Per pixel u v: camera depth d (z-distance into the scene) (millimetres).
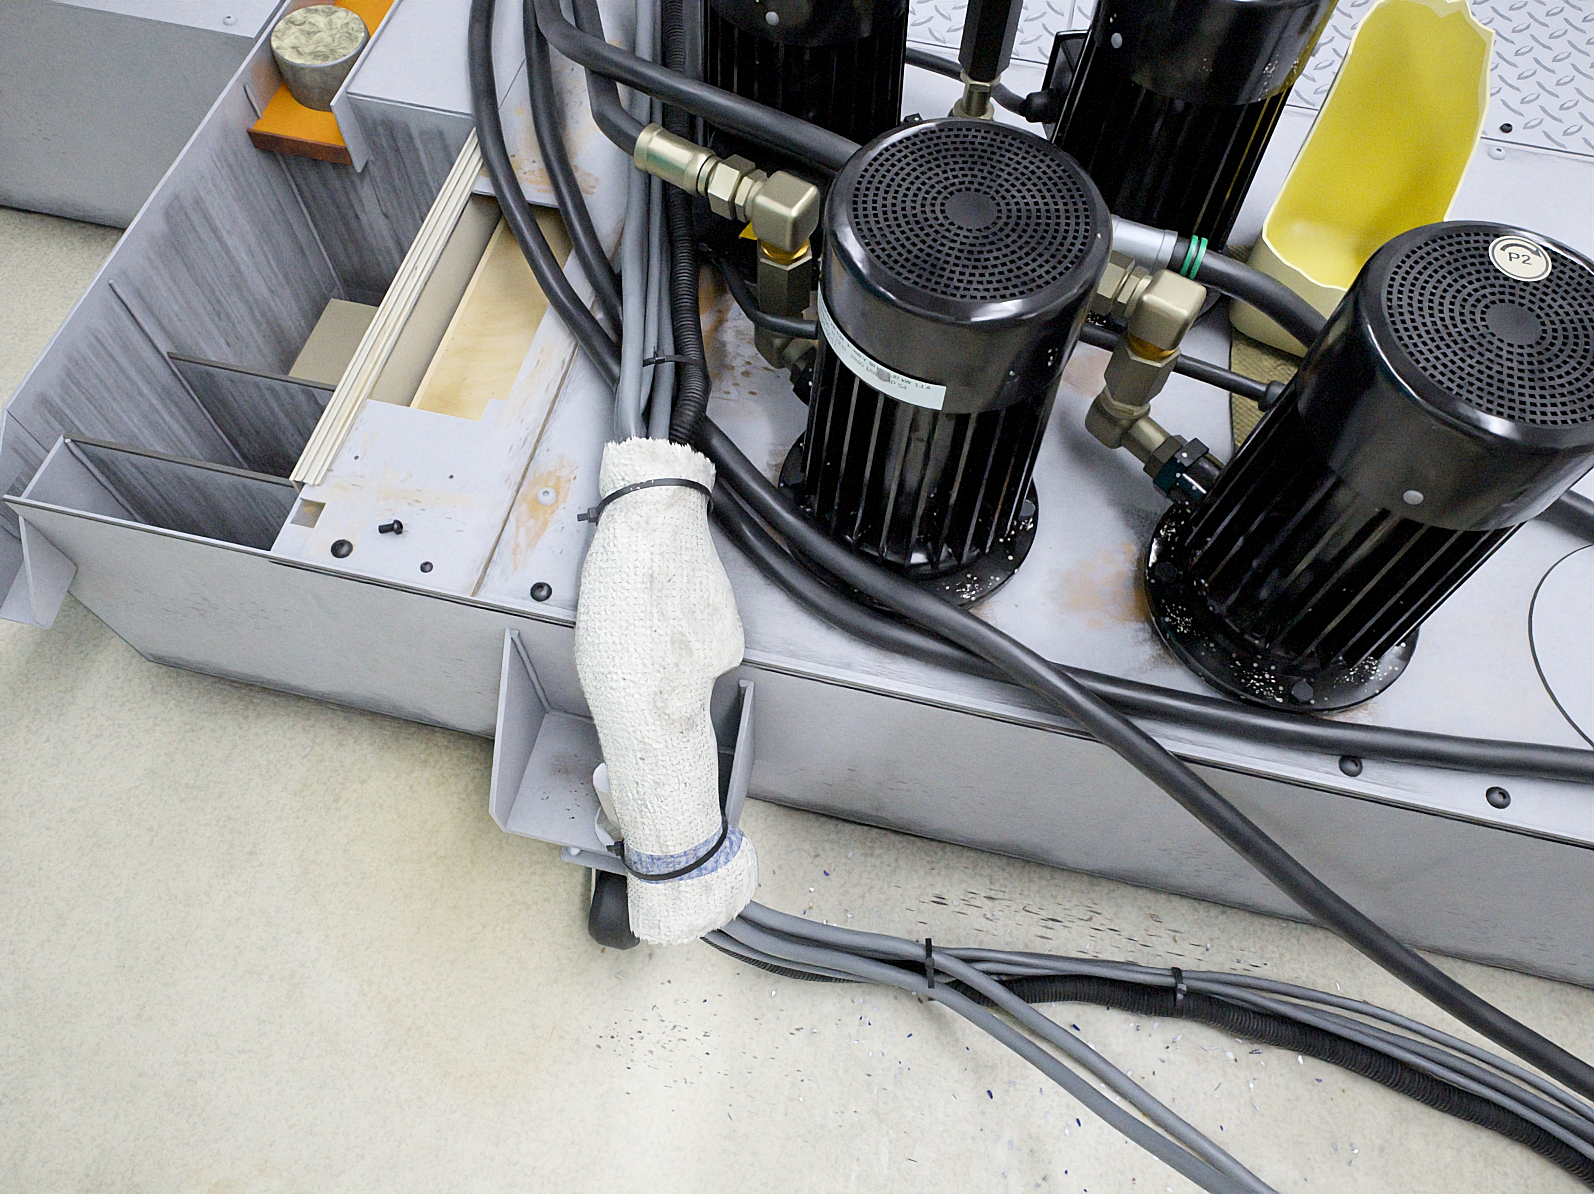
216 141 952
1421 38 753
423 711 962
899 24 729
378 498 767
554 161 895
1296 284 774
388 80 964
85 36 1028
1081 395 825
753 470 748
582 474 781
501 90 962
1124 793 770
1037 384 564
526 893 941
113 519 751
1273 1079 889
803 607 737
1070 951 931
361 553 746
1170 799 761
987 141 559
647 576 673
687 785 704
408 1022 891
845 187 540
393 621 793
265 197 1034
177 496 840
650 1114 865
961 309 507
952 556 712
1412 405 496
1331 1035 889
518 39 994
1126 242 701
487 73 943
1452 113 777
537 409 806
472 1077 873
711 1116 865
